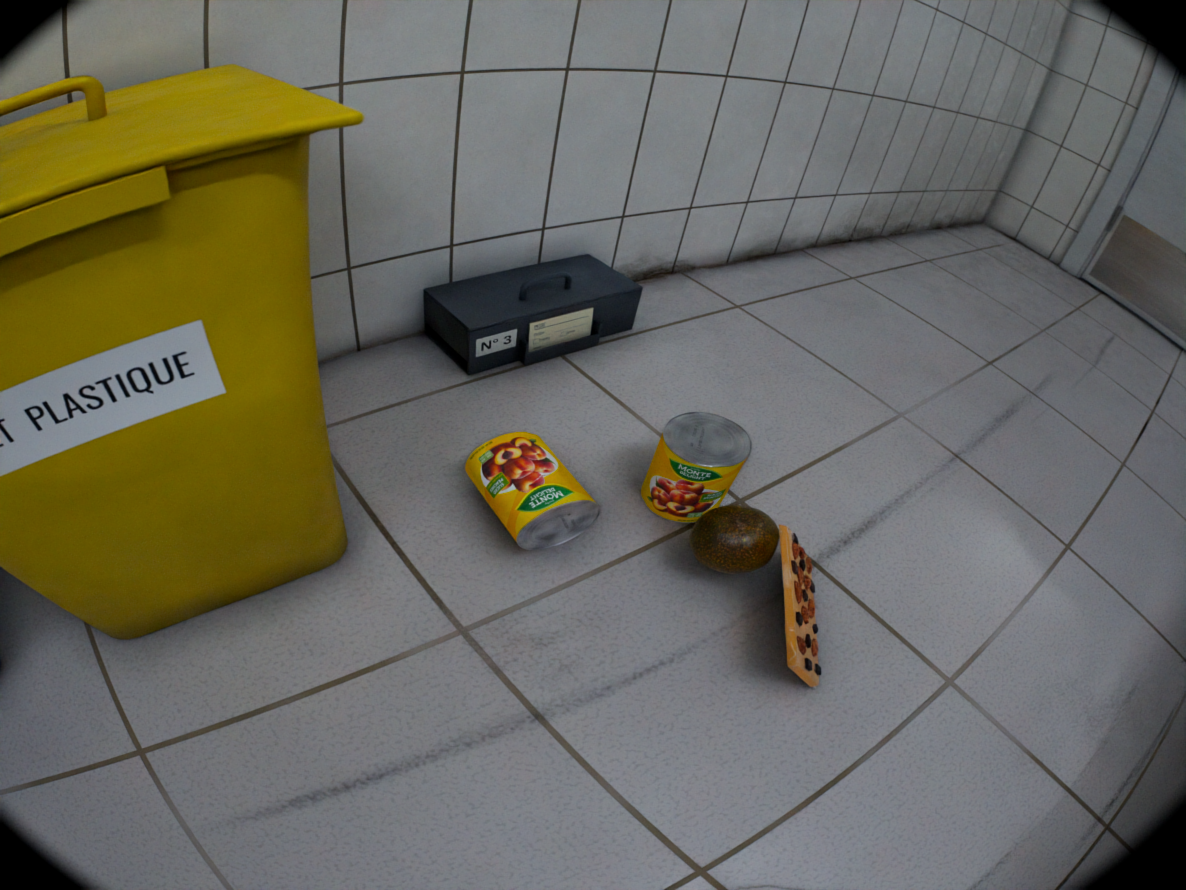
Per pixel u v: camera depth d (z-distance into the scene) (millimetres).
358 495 592
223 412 323
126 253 215
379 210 612
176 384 288
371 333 742
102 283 218
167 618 441
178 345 271
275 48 397
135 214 203
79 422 262
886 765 429
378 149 550
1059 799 385
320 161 525
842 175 1003
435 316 741
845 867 354
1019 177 1369
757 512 533
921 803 399
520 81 564
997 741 443
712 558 523
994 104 1073
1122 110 986
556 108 618
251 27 366
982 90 1003
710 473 546
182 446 323
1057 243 1385
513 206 708
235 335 289
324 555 506
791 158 896
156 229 216
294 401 353
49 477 272
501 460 556
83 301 217
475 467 570
